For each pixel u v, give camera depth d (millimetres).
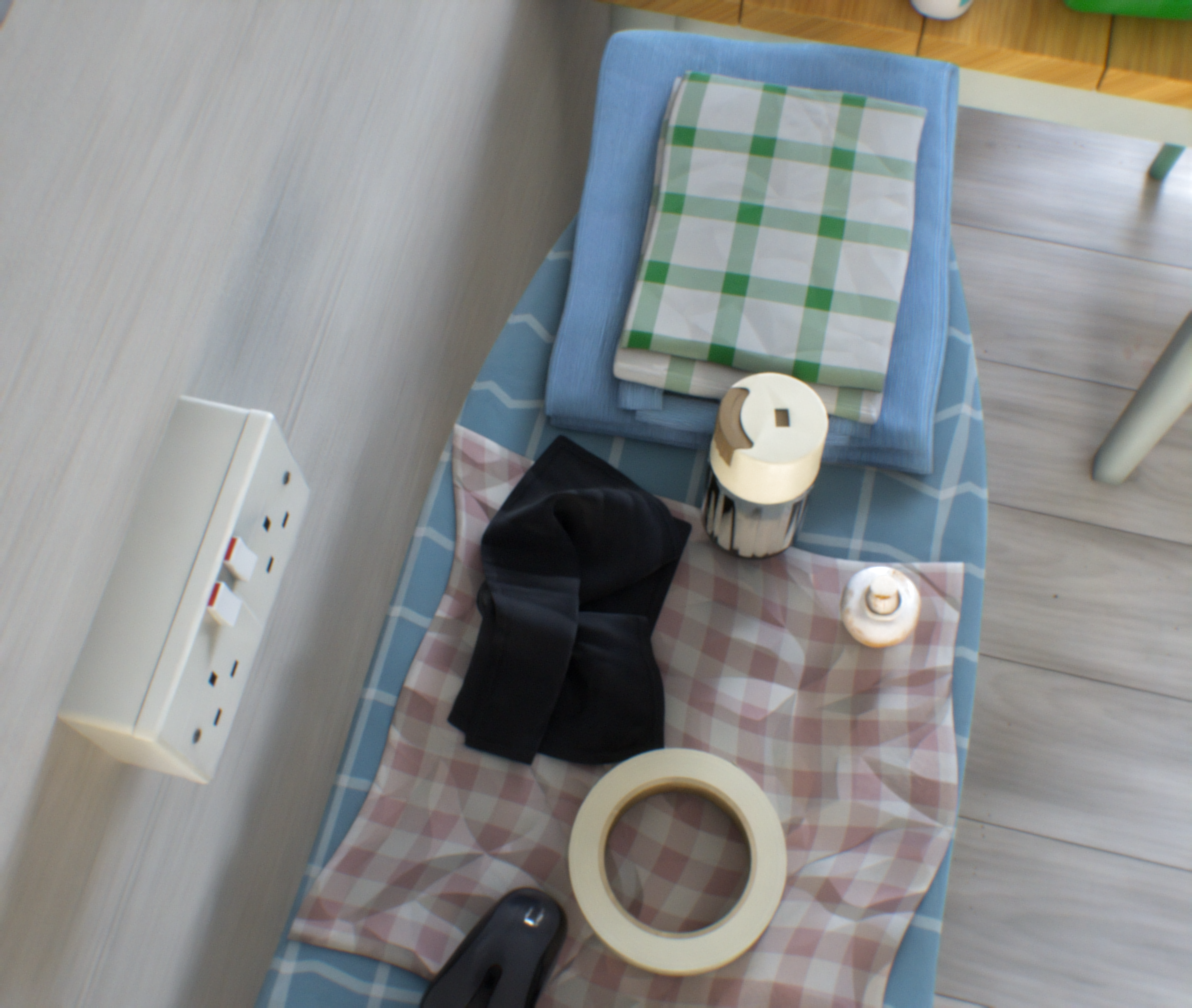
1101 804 1636
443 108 949
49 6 460
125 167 533
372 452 957
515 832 783
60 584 553
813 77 950
